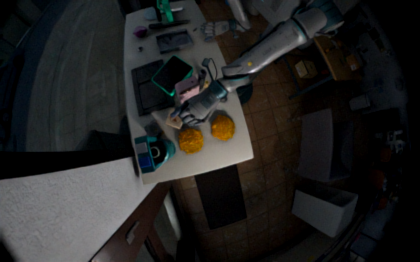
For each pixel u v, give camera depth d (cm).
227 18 163.0
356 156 140.7
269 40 22.4
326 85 128.6
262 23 164.6
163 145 39.8
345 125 83.7
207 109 37.5
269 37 22.3
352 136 72.5
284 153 141.3
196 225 131.3
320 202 83.6
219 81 35.0
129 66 55.6
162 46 56.4
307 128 105.3
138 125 52.6
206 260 124.3
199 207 134.1
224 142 52.3
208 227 131.1
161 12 58.4
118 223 28.6
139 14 60.2
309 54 161.0
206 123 53.0
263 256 120.8
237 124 53.1
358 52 90.7
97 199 24.8
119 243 23.8
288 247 111.8
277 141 142.8
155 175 50.6
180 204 126.7
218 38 157.1
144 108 51.9
